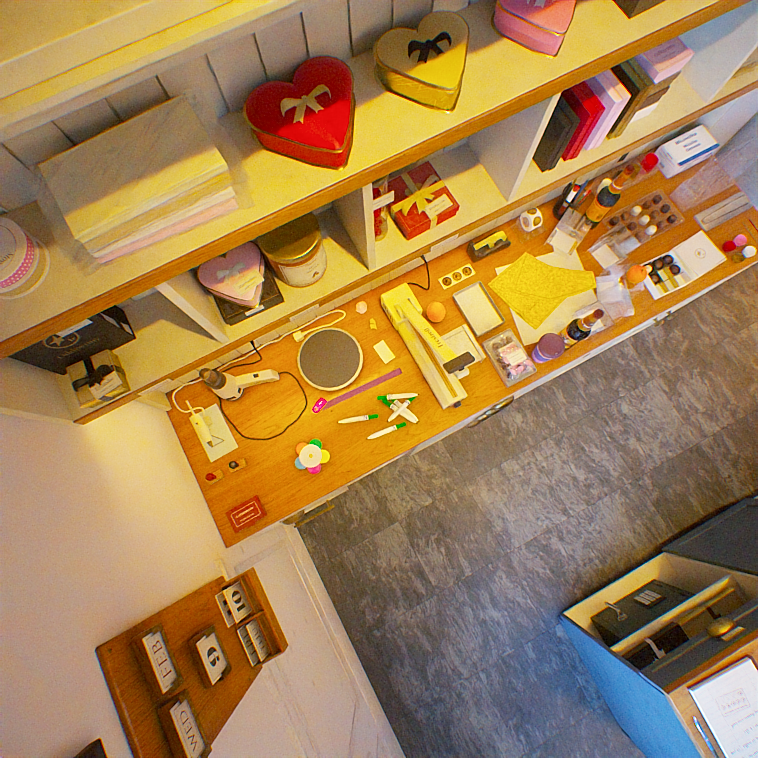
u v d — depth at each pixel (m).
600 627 1.931
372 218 0.769
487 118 0.660
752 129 1.876
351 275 0.946
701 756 1.229
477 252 1.461
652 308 1.472
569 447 2.291
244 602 1.150
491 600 2.144
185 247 0.612
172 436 1.376
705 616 1.600
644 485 2.247
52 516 0.744
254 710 1.036
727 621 1.363
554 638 2.106
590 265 1.506
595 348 1.448
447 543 2.201
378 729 1.882
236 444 1.393
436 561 2.184
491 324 1.463
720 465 2.263
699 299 2.451
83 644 0.674
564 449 2.289
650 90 0.892
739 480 2.246
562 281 1.486
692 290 1.483
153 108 0.567
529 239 1.529
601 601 2.028
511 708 2.047
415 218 0.933
